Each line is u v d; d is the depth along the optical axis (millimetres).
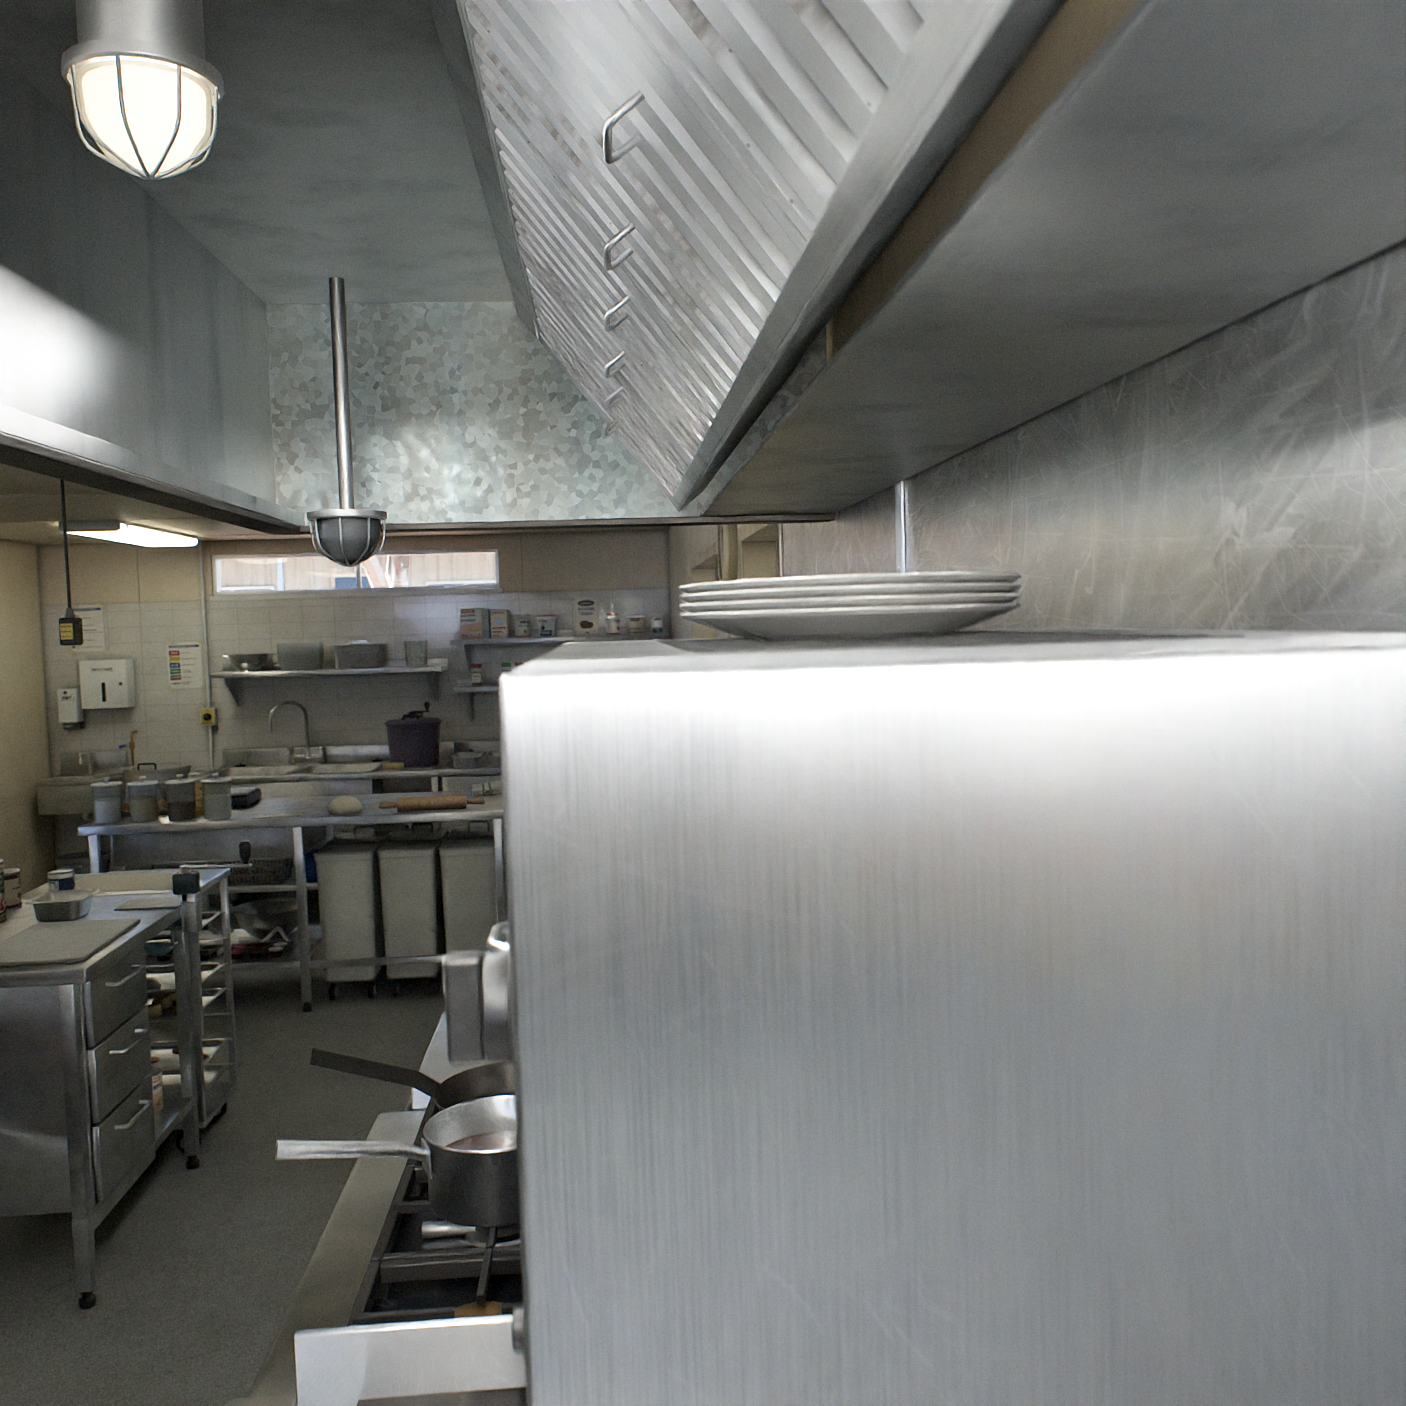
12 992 3248
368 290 2122
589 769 442
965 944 457
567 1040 447
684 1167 453
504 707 439
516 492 2242
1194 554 894
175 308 1717
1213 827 461
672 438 1697
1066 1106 463
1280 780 462
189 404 1762
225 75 1289
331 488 2217
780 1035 453
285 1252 3534
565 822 443
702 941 449
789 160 665
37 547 7872
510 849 442
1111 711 456
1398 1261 477
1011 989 459
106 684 7827
